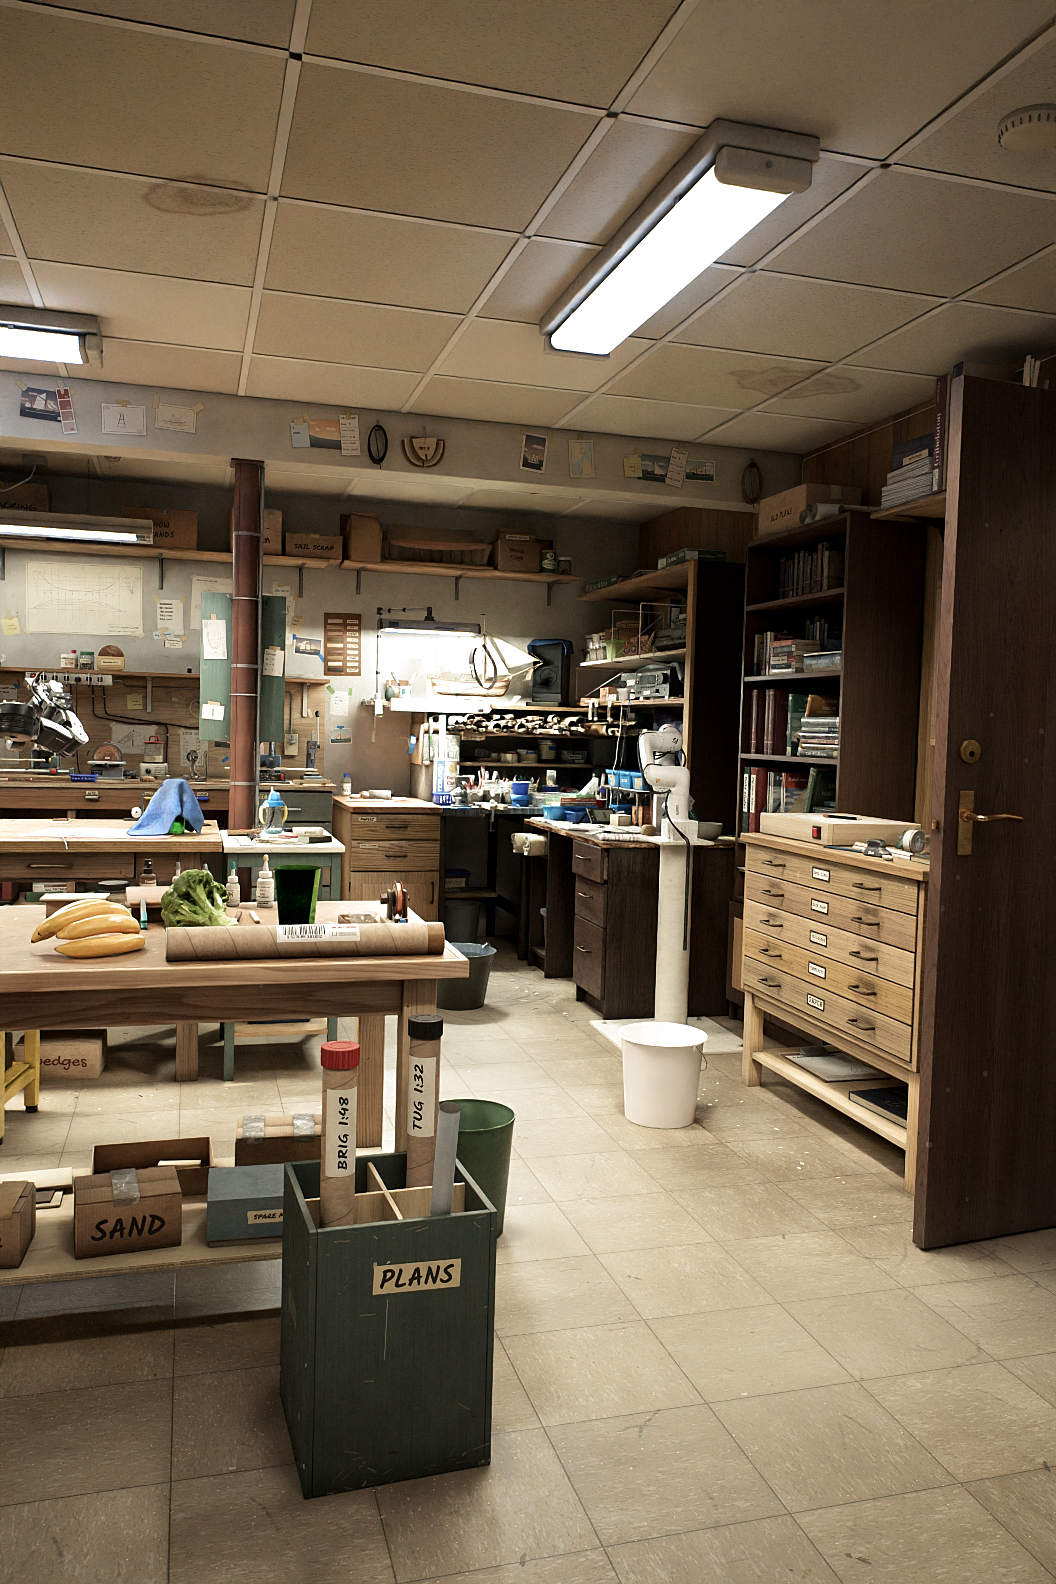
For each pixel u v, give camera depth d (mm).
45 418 4202
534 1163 3241
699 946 4943
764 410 4389
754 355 3749
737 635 5233
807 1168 3263
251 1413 2034
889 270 3042
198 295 3367
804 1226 2876
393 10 1995
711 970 4965
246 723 4505
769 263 3019
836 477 4789
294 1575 1652
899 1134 3213
